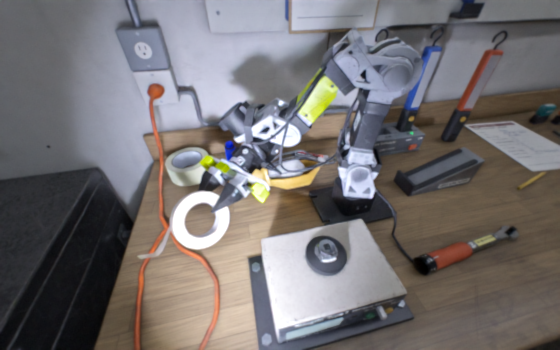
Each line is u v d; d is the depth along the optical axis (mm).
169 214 560
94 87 579
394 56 349
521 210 569
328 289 346
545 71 885
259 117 473
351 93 754
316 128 782
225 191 419
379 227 531
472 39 732
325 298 336
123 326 381
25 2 460
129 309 400
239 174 440
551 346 1107
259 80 661
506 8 668
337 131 811
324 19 560
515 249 488
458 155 626
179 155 667
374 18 586
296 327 319
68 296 487
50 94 567
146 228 529
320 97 385
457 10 640
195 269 455
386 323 377
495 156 739
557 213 562
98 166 714
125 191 794
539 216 555
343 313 328
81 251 542
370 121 402
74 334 487
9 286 398
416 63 339
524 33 761
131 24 519
